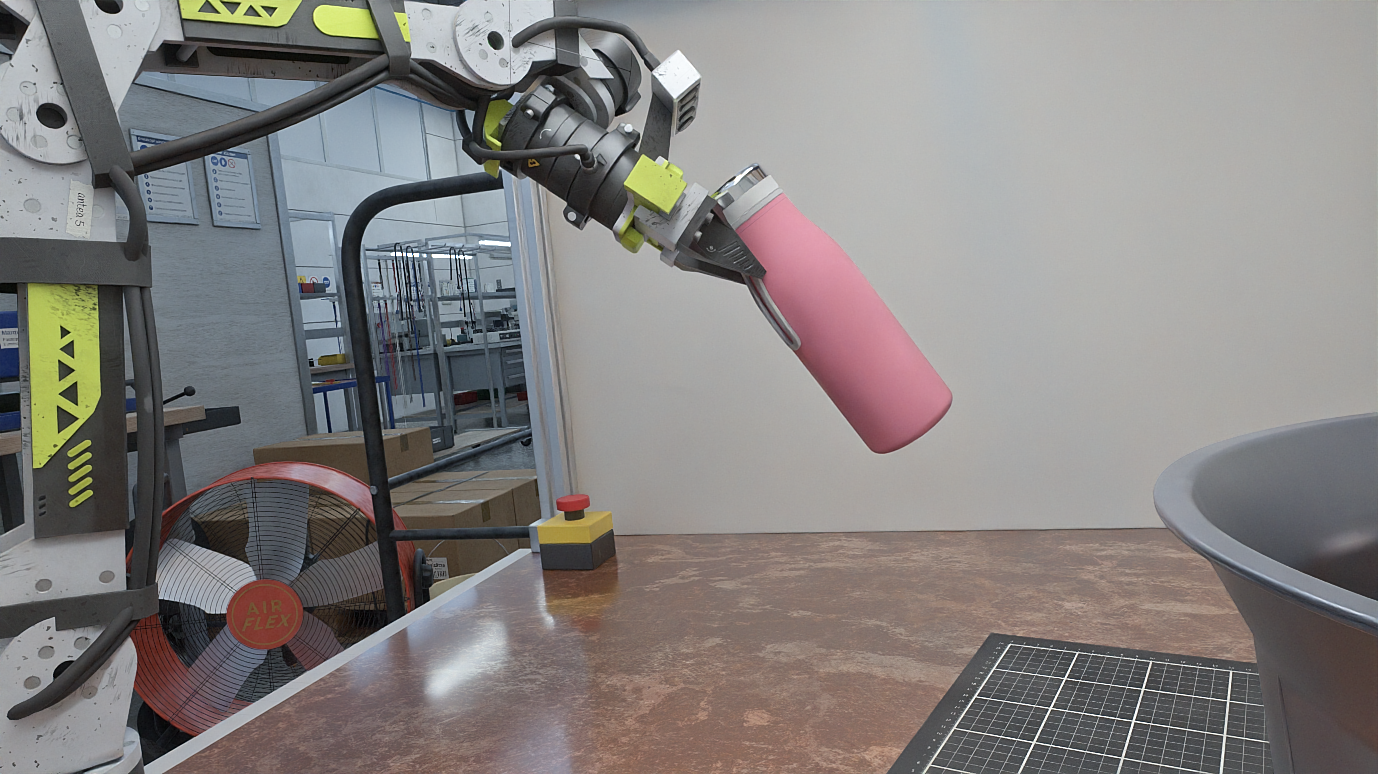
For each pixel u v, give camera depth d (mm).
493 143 594
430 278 7792
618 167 602
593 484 1197
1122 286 971
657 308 1140
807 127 1056
